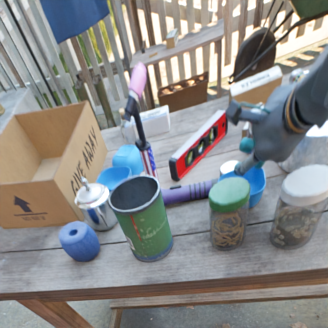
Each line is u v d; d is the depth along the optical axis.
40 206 0.659
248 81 0.745
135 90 0.527
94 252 0.589
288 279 0.478
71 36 2.435
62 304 0.834
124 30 2.528
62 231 0.573
